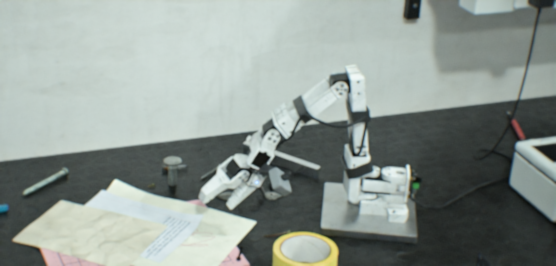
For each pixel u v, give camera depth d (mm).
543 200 1775
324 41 2039
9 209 1728
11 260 1588
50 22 1826
